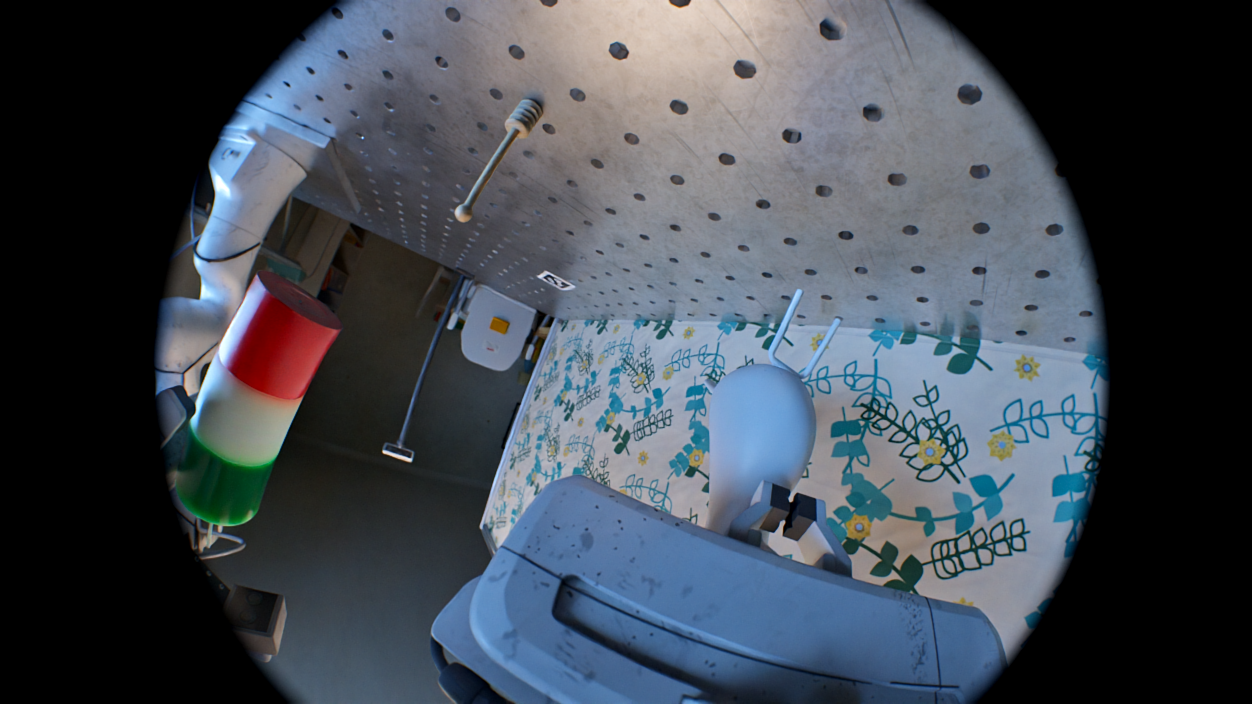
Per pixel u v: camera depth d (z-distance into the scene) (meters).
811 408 0.173
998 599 0.144
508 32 0.129
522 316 1.871
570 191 0.302
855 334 0.348
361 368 2.614
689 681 0.064
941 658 0.057
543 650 0.066
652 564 0.094
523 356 1.944
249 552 0.932
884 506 0.264
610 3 0.103
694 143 0.191
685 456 0.490
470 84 0.177
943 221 0.148
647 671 0.065
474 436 3.402
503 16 0.117
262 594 0.112
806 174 0.177
